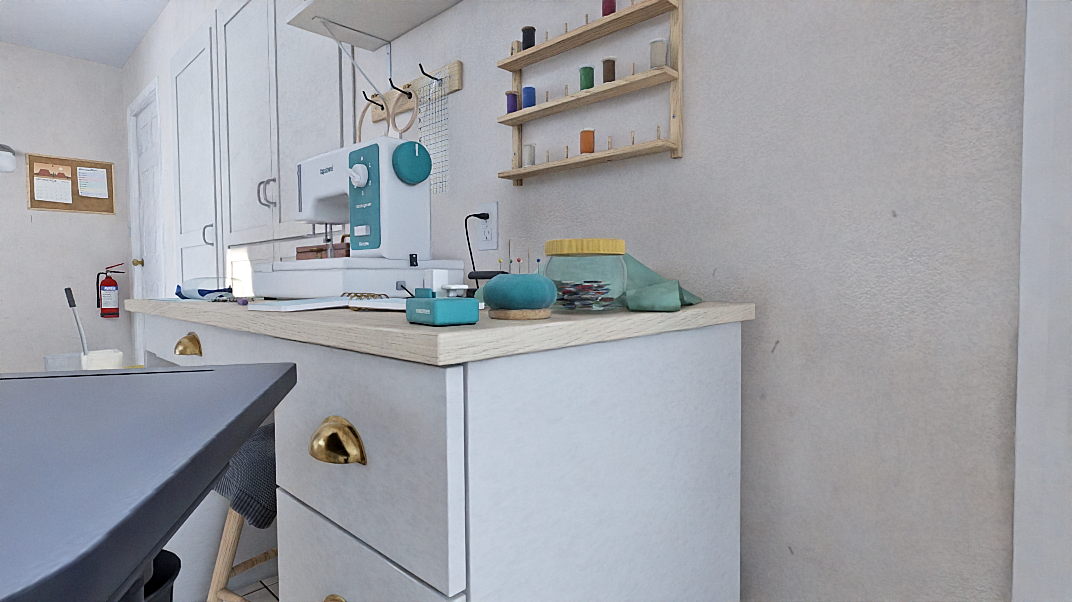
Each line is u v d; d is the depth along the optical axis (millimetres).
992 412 676
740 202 887
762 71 856
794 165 828
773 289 855
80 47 3841
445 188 1357
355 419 548
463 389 458
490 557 475
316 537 620
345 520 569
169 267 3410
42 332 3911
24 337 3844
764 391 870
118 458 263
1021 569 651
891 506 754
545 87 1175
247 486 972
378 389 515
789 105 830
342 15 1425
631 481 631
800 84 818
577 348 555
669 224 978
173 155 3221
